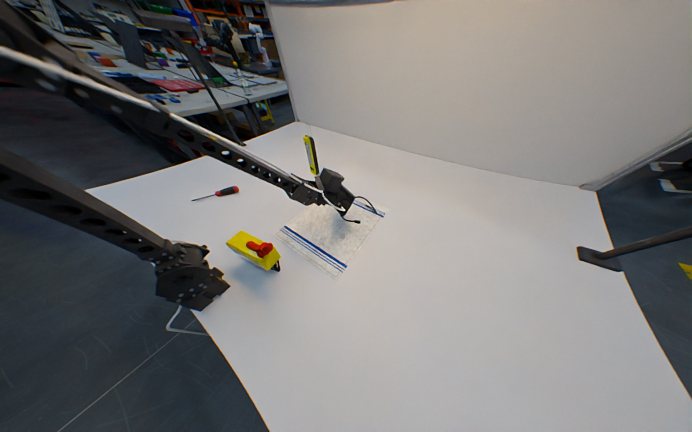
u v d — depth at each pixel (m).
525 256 0.604
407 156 1.089
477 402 0.387
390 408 0.378
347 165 1.035
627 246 0.546
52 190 0.269
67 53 0.235
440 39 0.775
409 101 0.958
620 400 0.409
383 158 1.081
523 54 0.697
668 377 0.438
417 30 0.798
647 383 0.429
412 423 0.368
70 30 3.399
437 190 0.853
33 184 0.261
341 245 0.644
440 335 0.455
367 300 0.512
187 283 0.439
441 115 0.915
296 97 1.402
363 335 0.456
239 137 2.702
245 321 0.487
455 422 0.371
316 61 1.131
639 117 0.681
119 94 0.234
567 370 0.428
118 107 0.249
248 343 0.454
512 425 0.374
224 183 0.931
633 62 0.634
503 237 0.657
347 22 0.925
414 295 0.520
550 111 0.739
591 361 0.441
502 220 0.712
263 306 0.510
